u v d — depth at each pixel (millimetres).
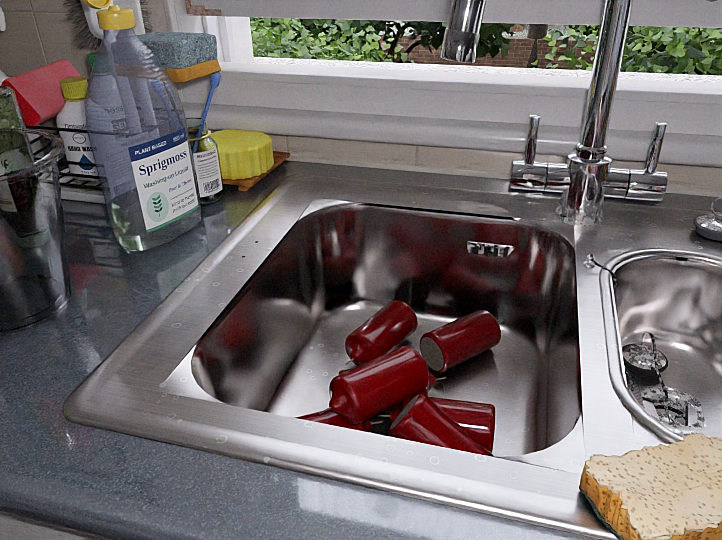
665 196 784
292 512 386
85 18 735
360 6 832
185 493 400
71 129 754
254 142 827
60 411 468
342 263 818
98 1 609
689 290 656
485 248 761
